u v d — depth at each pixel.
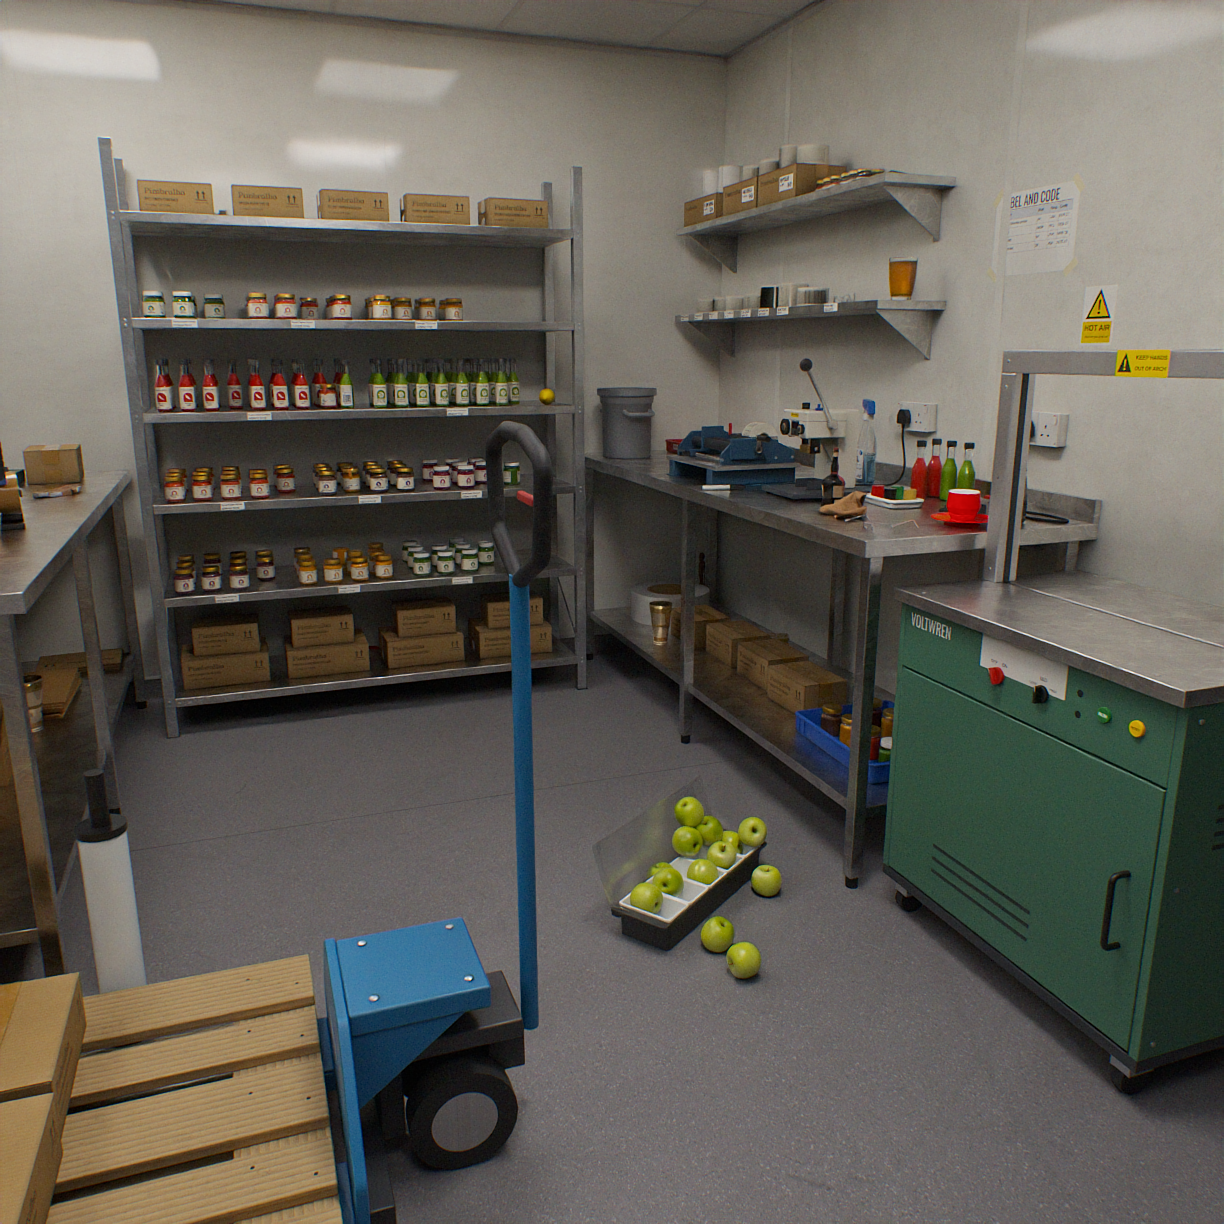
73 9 3.329
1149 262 2.314
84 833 1.866
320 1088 1.660
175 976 2.197
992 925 2.097
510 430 1.501
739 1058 1.941
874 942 2.321
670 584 4.358
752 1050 1.963
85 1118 1.596
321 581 3.697
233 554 3.770
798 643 3.971
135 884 2.576
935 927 2.381
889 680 3.415
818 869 2.647
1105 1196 1.624
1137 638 1.875
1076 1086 1.867
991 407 2.838
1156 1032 1.768
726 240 4.161
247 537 3.900
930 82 2.963
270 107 3.590
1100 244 2.439
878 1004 2.101
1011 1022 2.044
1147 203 2.306
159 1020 1.829
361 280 3.827
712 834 2.566
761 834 2.568
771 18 3.626
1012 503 2.285
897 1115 1.796
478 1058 1.688
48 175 3.411
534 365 4.130
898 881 2.404
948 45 2.878
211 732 3.601
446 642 3.919
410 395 3.753
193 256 3.615
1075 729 1.837
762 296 3.648
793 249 3.755
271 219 3.280
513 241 3.738
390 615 4.164
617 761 3.343
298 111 3.623
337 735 3.571
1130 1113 1.800
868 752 2.464
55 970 2.012
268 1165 1.503
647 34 3.809
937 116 2.947
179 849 2.756
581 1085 1.870
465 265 3.945
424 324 3.520
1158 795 1.676
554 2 3.457
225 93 3.533
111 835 1.876
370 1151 1.626
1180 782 1.639
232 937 2.343
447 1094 1.637
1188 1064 1.924
